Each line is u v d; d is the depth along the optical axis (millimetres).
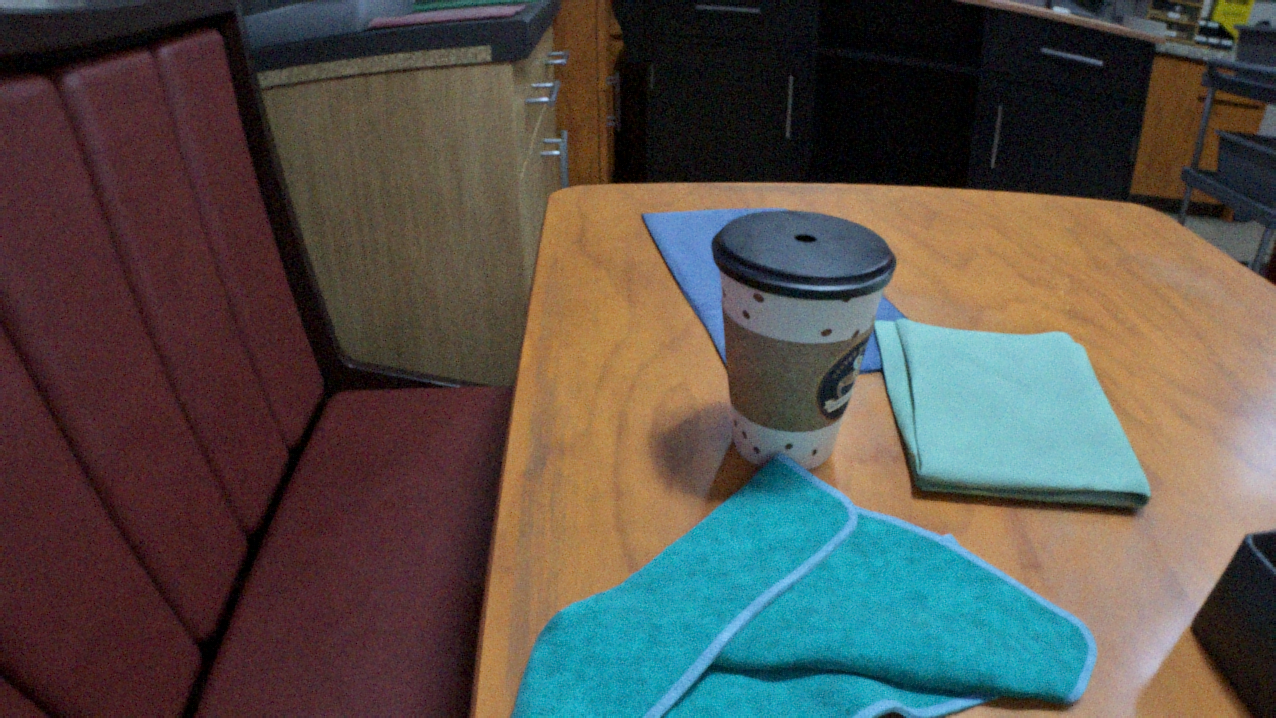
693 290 531
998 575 290
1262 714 214
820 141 1968
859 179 1822
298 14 799
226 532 658
